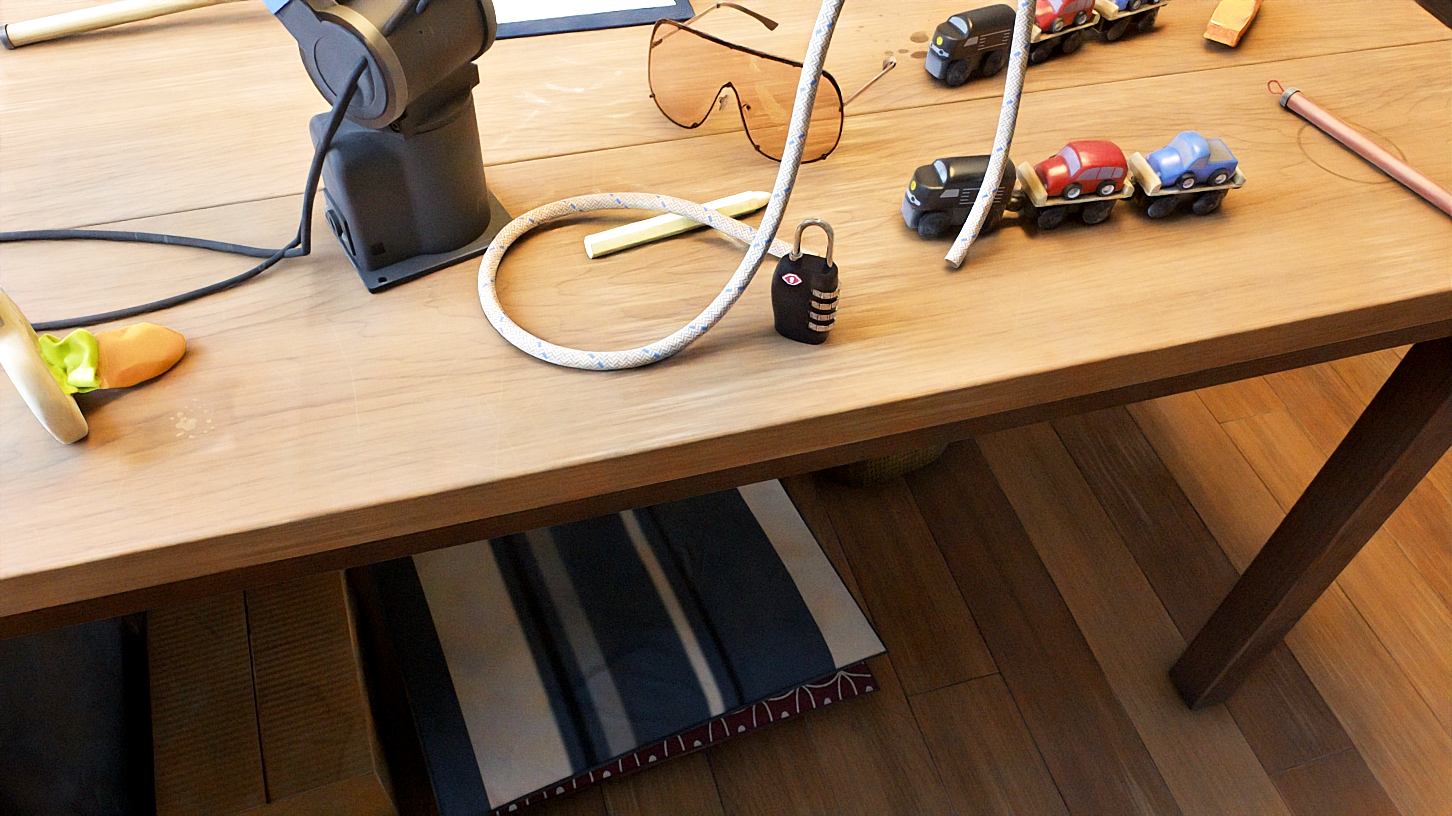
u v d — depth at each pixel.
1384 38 0.833
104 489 0.508
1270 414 1.546
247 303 0.593
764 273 0.624
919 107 0.741
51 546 0.487
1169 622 1.316
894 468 1.417
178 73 0.736
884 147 0.708
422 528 0.535
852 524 1.394
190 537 0.494
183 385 0.553
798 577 1.193
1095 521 1.411
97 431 0.531
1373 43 0.827
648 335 0.588
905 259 0.637
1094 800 1.168
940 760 1.192
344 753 1.032
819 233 0.649
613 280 0.615
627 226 0.629
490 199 0.651
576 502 0.628
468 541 0.627
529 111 0.720
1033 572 1.357
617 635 1.135
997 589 1.338
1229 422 1.533
